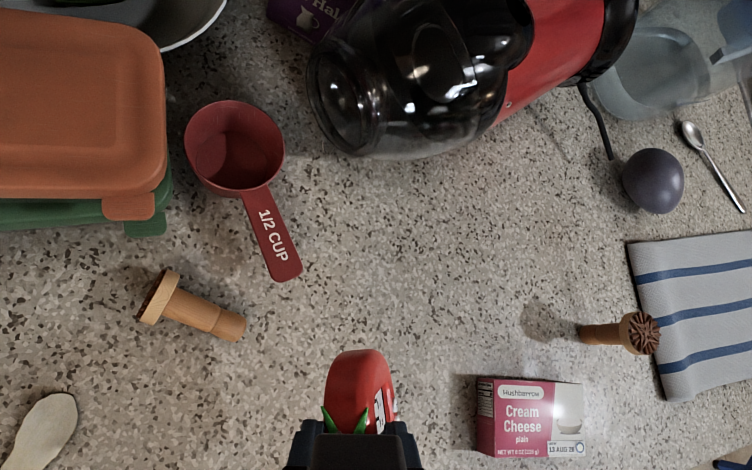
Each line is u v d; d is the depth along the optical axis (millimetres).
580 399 418
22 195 230
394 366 390
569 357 459
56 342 307
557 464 429
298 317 369
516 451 383
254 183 374
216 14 338
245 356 348
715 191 597
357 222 404
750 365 543
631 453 463
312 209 391
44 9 330
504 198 469
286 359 359
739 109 654
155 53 258
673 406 496
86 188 233
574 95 536
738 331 551
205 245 353
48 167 230
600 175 526
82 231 325
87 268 322
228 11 399
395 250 412
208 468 325
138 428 314
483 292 437
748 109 659
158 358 327
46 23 240
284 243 336
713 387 516
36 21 239
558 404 407
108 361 315
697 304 534
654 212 513
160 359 327
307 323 370
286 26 411
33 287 308
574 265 485
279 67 406
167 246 343
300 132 401
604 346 478
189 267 346
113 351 318
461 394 407
